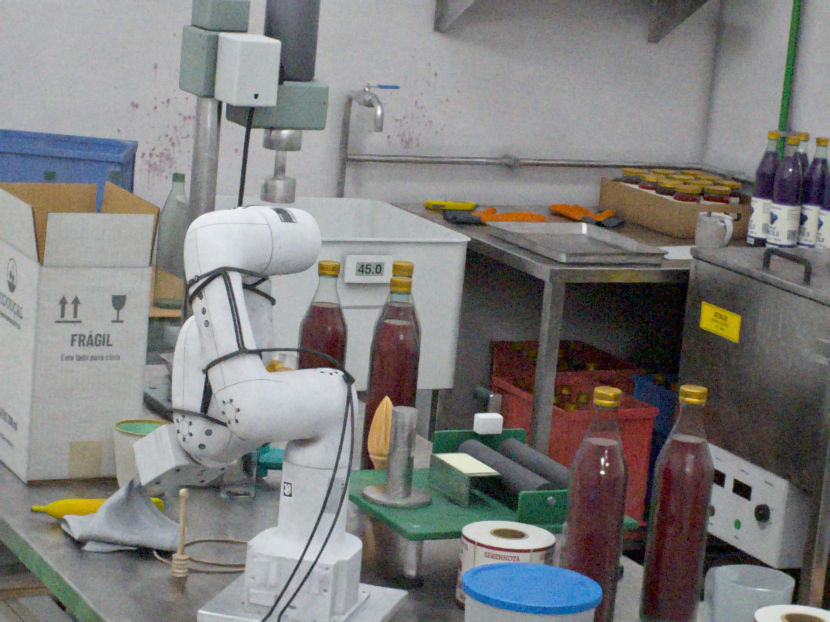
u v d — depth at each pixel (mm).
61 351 3359
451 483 3212
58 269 3333
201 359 2947
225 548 3171
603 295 6725
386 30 6271
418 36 6314
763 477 5414
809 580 5131
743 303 5485
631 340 6796
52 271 3329
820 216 5996
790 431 5325
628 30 6580
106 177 5463
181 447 3060
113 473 3432
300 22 3762
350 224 6220
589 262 5686
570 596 2703
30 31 5867
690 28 6663
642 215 6327
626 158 6663
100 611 2881
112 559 3082
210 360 2830
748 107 6568
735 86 6623
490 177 6494
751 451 5459
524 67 6467
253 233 2864
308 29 3772
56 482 3399
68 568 3030
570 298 6681
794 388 5311
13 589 5256
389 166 6358
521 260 5716
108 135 6007
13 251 3423
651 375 6289
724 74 6671
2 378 3473
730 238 5841
